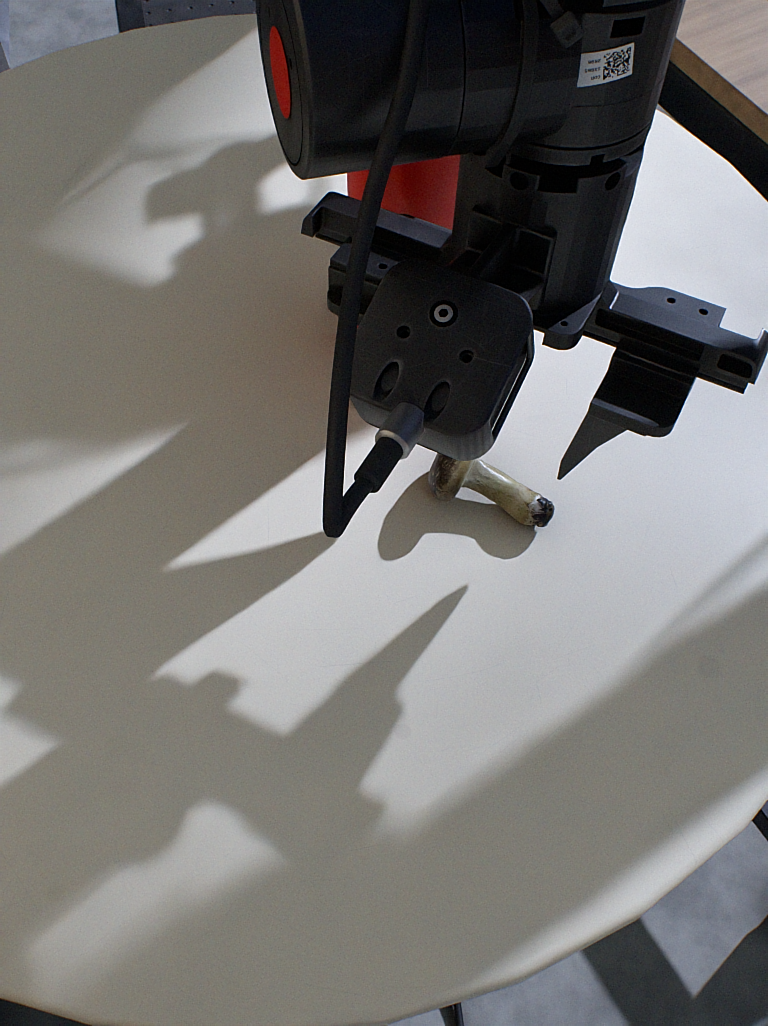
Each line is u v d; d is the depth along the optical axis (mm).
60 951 373
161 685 426
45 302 537
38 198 578
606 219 320
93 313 533
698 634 438
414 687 425
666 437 492
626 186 316
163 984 367
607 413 355
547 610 444
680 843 392
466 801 401
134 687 426
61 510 471
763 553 458
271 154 597
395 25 251
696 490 476
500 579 452
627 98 285
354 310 262
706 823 396
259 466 483
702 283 544
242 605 445
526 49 261
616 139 295
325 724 417
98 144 602
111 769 408
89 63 642
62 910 380
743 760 409
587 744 413
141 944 374
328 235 394
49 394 506
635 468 482
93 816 398
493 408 287
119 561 457
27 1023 1015
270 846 392
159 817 398
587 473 481
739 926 1062
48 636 438
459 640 437
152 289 542
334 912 379
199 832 395
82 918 378
